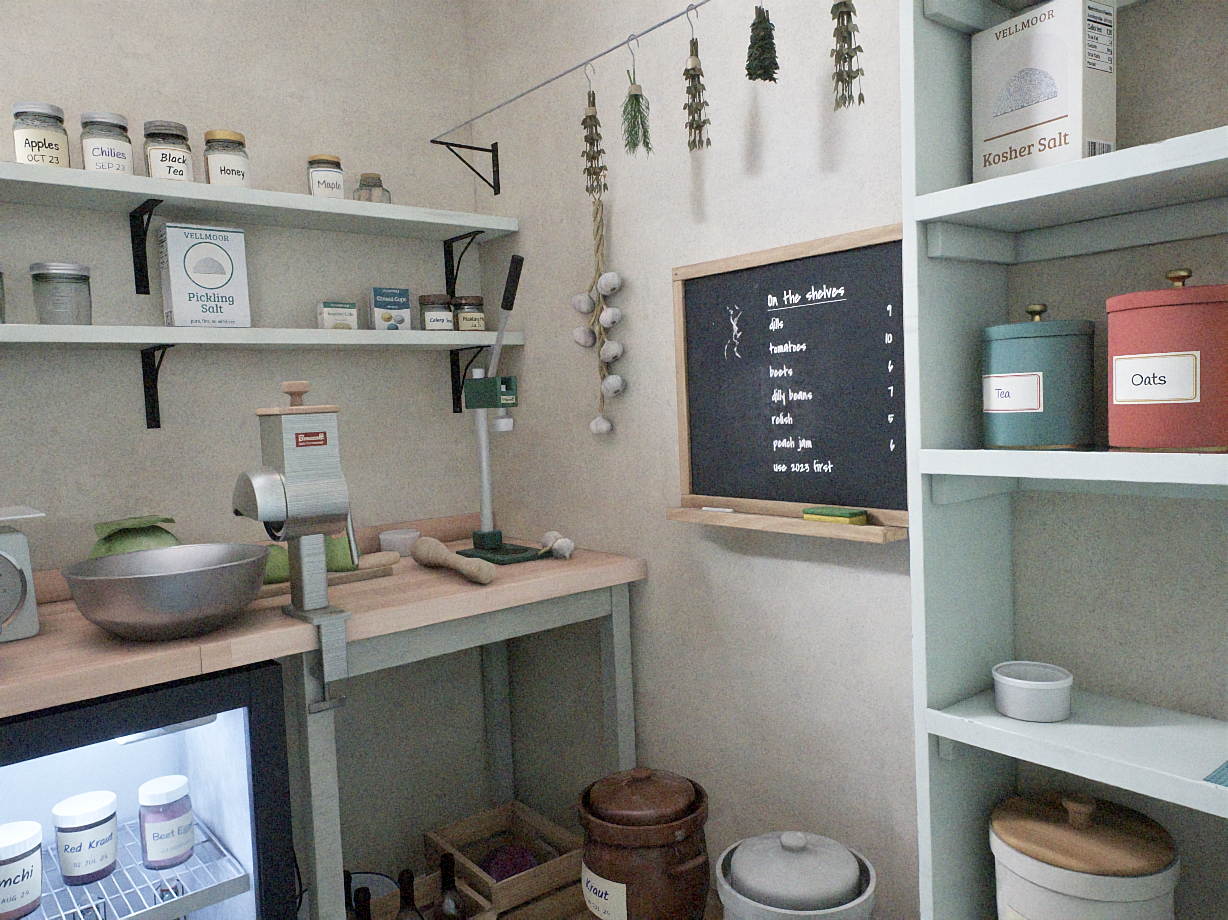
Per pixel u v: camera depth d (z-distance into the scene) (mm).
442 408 2205
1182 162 872
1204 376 926
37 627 1422
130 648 1325
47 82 1682
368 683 2101
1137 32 1101
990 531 1224
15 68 1651
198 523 1860
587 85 1889
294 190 1968
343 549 1770
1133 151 904
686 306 1697
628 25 1780
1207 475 875
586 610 1816
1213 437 929
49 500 1697
